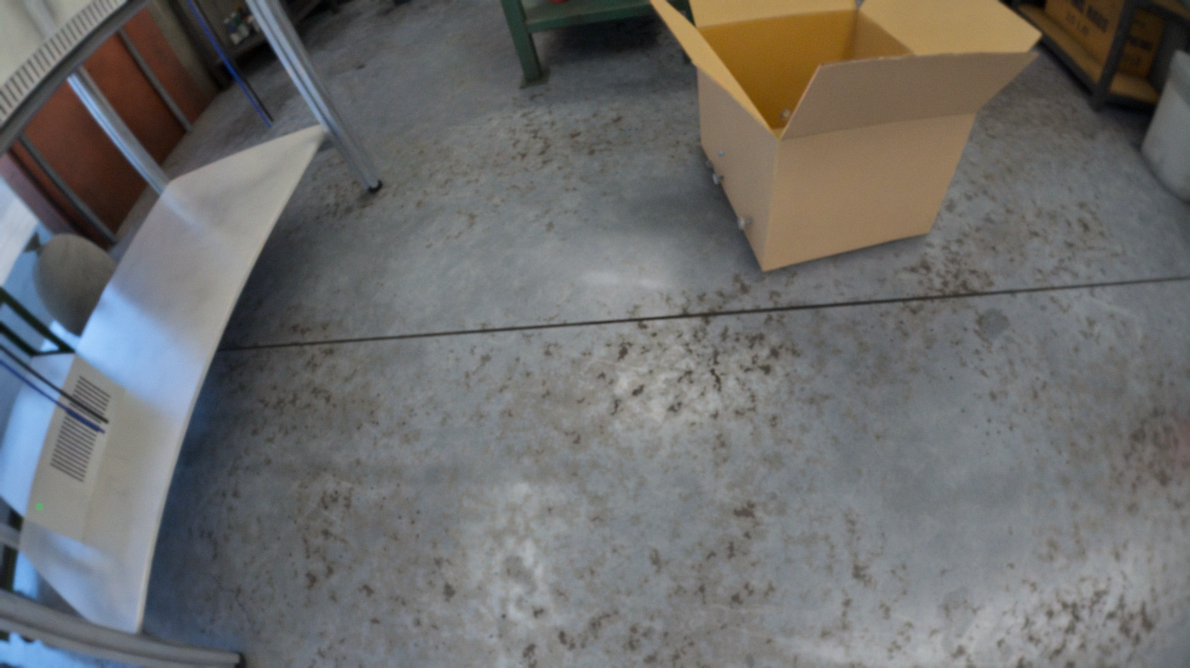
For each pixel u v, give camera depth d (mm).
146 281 963
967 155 975
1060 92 1059
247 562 764
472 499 773
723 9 871
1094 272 737
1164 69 804
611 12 1246
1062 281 749
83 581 530
